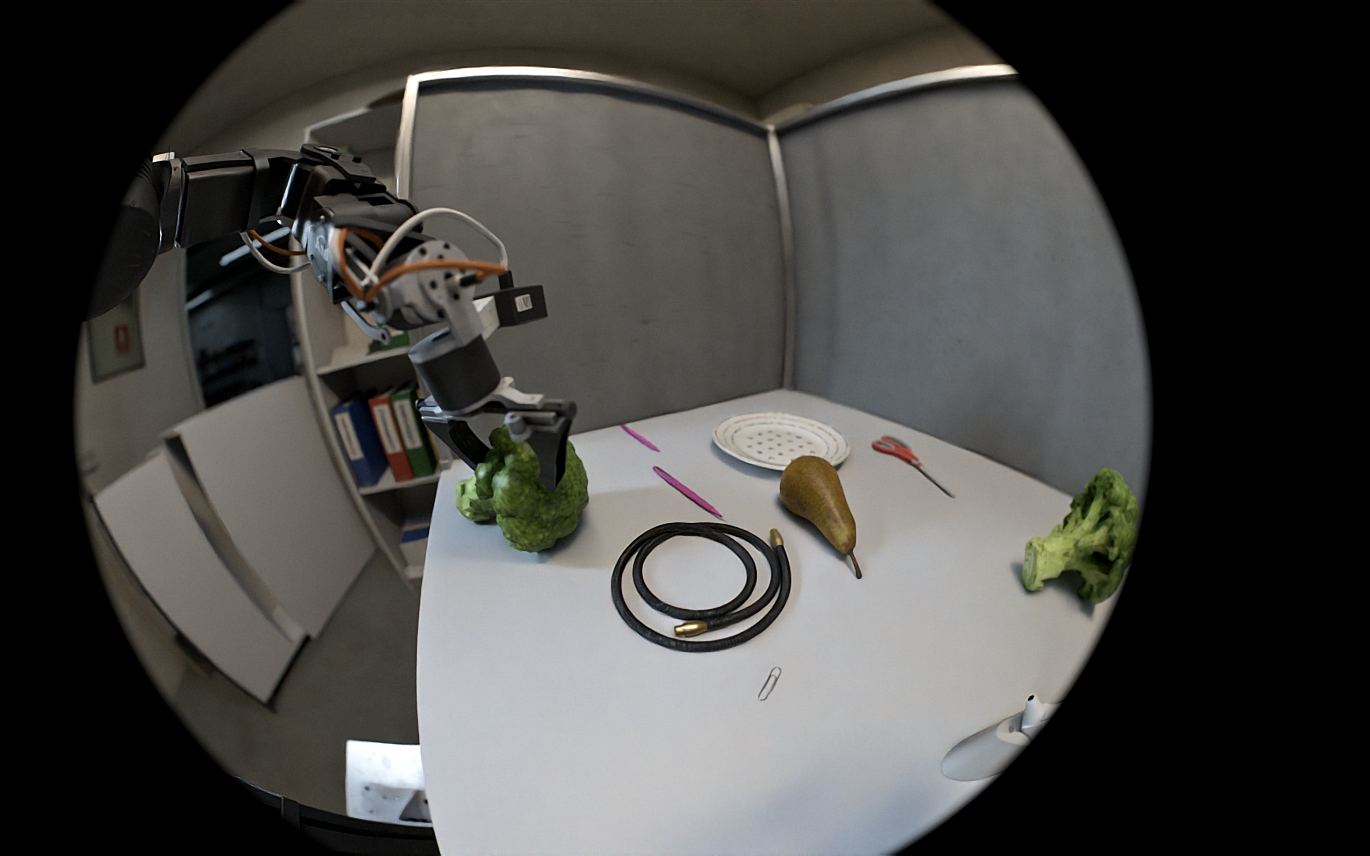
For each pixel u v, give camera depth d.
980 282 0.275
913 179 0.312
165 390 0.416
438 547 0.319
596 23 0.577
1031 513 0.166
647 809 0.073
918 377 0.461
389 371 1.030
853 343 0.601
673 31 0.624
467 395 0.208
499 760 0.105
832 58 0.547
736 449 0.473
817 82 0.727
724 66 0.852
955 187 0.237
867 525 0.281
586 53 0.789
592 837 0.054
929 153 0.245
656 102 0.452
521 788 0.086
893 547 0.237
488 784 0.085
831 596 0.209
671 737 0.124
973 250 0.264
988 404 0.314
